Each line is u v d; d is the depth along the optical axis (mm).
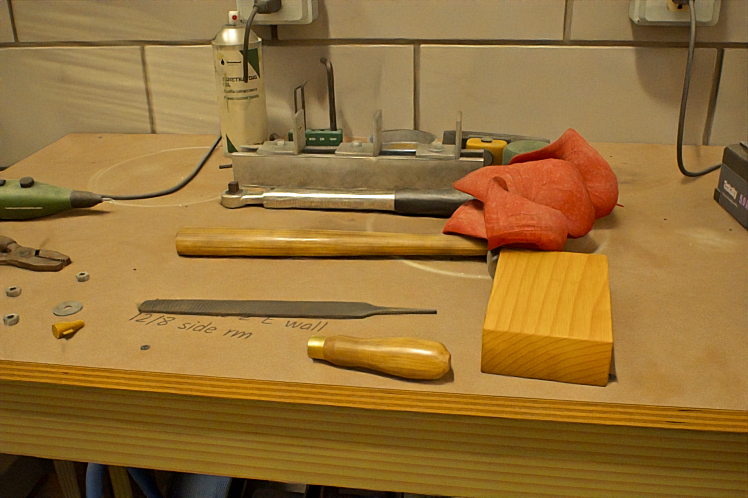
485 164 931
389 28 1018
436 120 1062
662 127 1018
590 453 532
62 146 1084
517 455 543
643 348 557
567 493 551
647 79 994
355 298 640
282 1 967
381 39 1035
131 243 757
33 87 1132
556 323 521
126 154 1038
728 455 516
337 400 530
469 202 708
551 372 519
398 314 613
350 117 1080
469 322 599
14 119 1161
